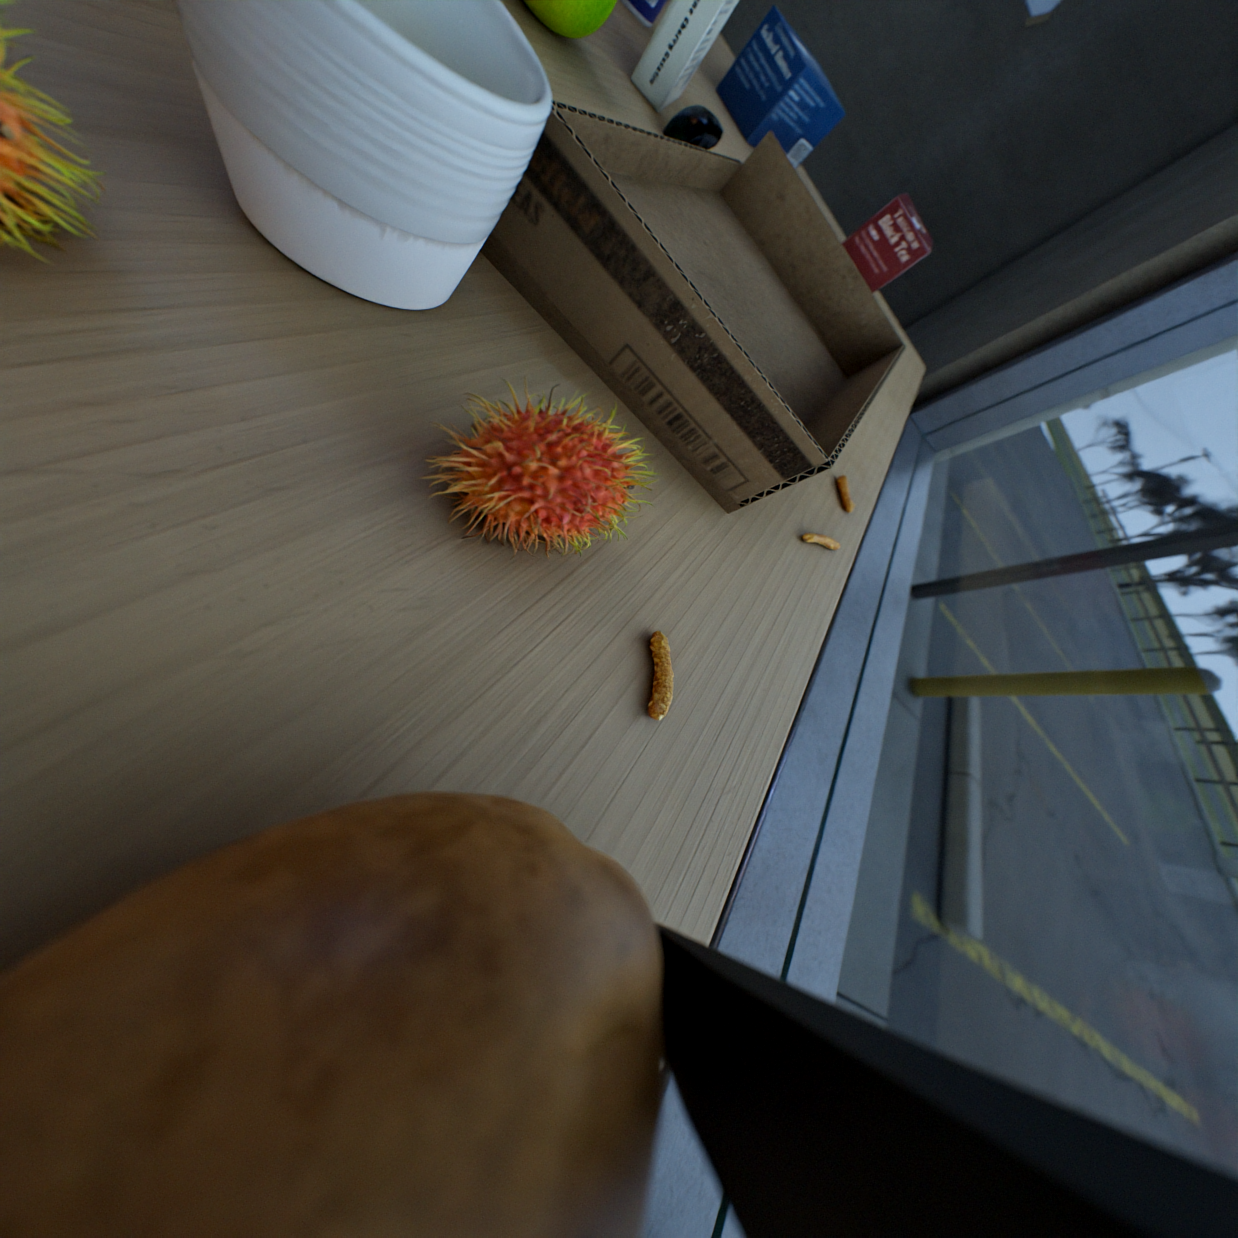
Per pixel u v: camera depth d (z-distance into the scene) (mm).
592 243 134
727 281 260
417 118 77
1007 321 734
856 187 1532
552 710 115
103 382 80
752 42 376
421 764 93
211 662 77
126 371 83
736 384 149
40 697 65
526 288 154
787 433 155
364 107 75
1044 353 624
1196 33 1082
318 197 90
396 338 120
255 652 82
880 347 332
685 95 346
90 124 91
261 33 68
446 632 104
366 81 72
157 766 70
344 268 107
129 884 65
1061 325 625
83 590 71
